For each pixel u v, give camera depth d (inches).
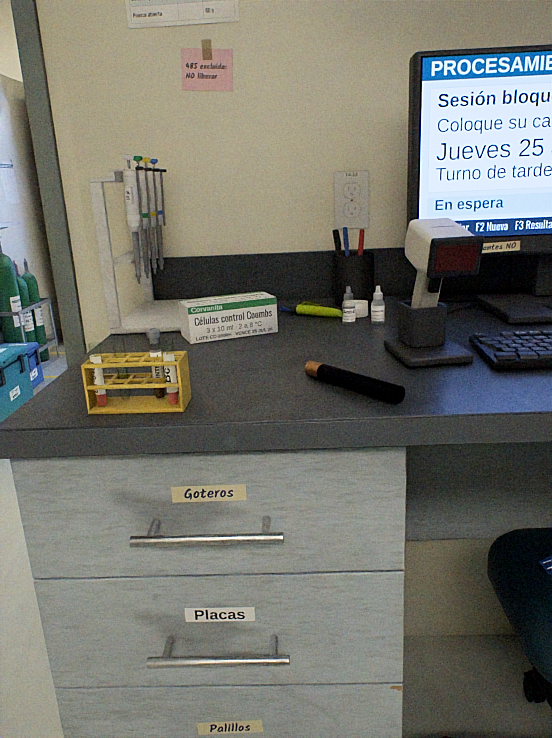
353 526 26.85
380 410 25.06
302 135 47.08
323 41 45.10
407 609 59.77
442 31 44.71
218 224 49.24
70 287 50.60
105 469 26.33
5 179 159.02
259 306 38.32
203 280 49.91
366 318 42.00
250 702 29.92
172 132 47.25
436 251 27.37
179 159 47.83
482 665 56.58
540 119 37.77
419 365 30.27
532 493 53.41
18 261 164.84
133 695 29.97
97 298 51.30
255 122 46.88
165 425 24.71
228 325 37.87
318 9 44.49
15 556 77.28
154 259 45.25
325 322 41.38
